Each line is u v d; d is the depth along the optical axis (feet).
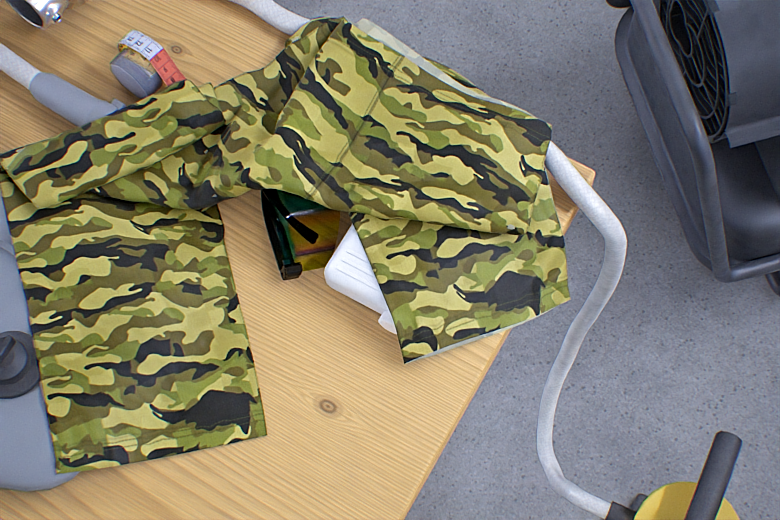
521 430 6.126
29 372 3.498
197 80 3.926
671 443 6.098
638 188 6.535
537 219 3.725
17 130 3.877
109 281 3.593
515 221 3.615
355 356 3.632
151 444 3.541
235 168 3.645
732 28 5.009
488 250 3.653
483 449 6.097
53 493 3.514
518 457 6.083
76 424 3.474
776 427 6.118
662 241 6.438
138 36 3.823
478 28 6.852
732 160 5.618
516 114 3.757
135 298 3.586
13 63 3.866
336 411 3.580
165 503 3.501
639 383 6.196
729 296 6.338
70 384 3.501
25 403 3.488
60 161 3.690
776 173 5.501
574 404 6.165
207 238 3.740
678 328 6.286
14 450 3.457
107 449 3.491
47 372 3.498
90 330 3.549
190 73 3.934
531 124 3.747
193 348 3.614
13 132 3.875
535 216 3.724
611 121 6.662
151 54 3.803
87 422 3.480
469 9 6.891
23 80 3.859
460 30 6.849
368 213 3.623
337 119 3.769
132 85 3.842
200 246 3.723
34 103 3.907
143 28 3.988
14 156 3.709
